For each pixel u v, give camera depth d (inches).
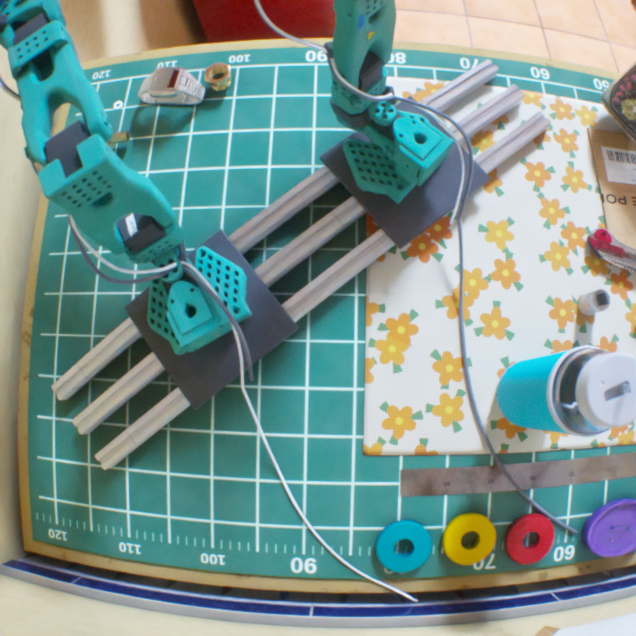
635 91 18.99
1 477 20.75
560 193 22.02
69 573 20.79
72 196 11.87
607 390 13.06
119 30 30.93
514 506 20.27
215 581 20.37
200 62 23.65
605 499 20.09
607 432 20.46
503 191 22.11
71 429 21.34
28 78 12.11
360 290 21.75
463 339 21.08
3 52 18.45
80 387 21.34
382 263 21.82
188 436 21.16
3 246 21.33
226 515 20.65
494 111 21.84
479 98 22.81
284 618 18.83
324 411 21.13
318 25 45.57
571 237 21.72
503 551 20.00
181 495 20.82
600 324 21.14
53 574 19.86
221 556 20.40
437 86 22.95
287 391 21.28
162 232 16.74
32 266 22.61
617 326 21.09
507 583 19.89
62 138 11.70
